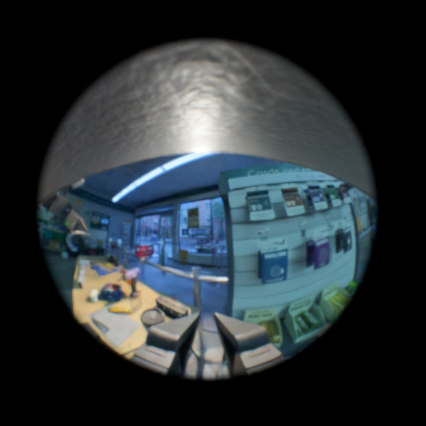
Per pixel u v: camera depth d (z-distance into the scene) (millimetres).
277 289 211
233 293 262
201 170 2525
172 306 243
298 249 232
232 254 319
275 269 177
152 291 376
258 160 2008
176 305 255
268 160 1940
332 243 140
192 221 3271
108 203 3175
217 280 372
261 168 374
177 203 3722
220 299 966
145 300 270
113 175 1999
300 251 225
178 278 1696
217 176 2834
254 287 255
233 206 392
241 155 1918
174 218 3551
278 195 327
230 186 273
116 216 3647
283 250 189
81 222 80
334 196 137
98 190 2508
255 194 292
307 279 160
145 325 69
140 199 4277
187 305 307
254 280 266
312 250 161
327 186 163
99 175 1702
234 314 227
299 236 245
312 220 231
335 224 126
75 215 53
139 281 447
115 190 2936
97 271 278
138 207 4918
